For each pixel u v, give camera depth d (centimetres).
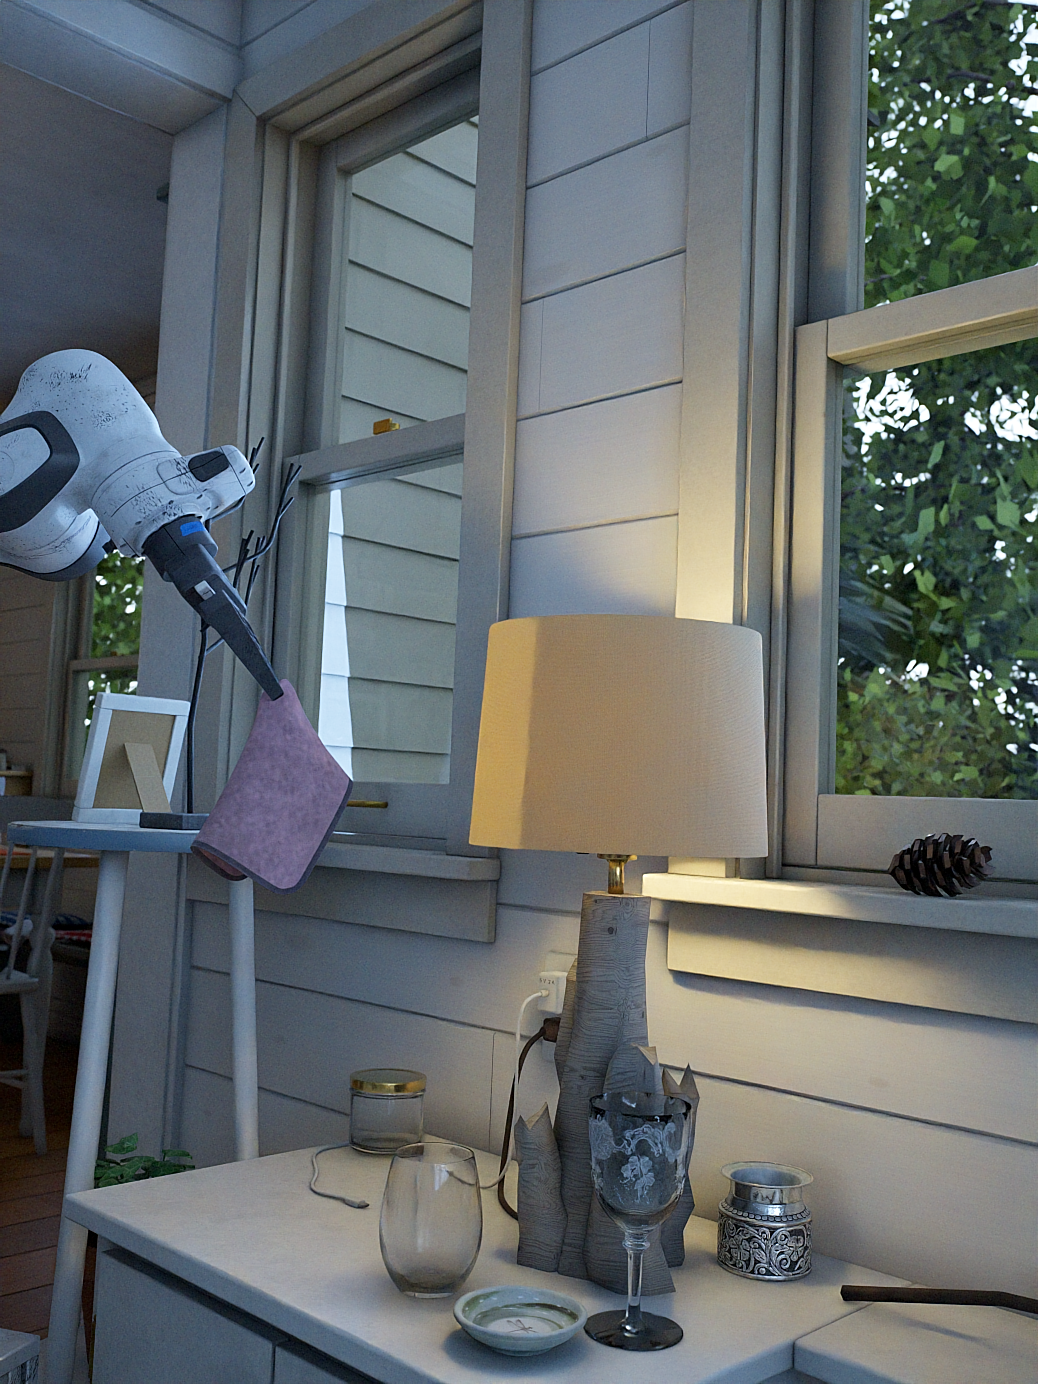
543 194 155.3
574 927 141.8
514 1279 108.2
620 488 142.8
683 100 141.5
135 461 109.6
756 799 110.4
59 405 110.7
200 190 206.4
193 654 196.8
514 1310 98.9
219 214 202.5
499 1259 112.8
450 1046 153.4
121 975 201.9
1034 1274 105.0
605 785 104.5
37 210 355.9
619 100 148.1
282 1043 175.6
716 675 107.7
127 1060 198.5
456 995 153.4
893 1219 113.6
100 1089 144.4
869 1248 114.9
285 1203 125.8
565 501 148.3
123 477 109.2
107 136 313.8
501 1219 123.6
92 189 342.0
